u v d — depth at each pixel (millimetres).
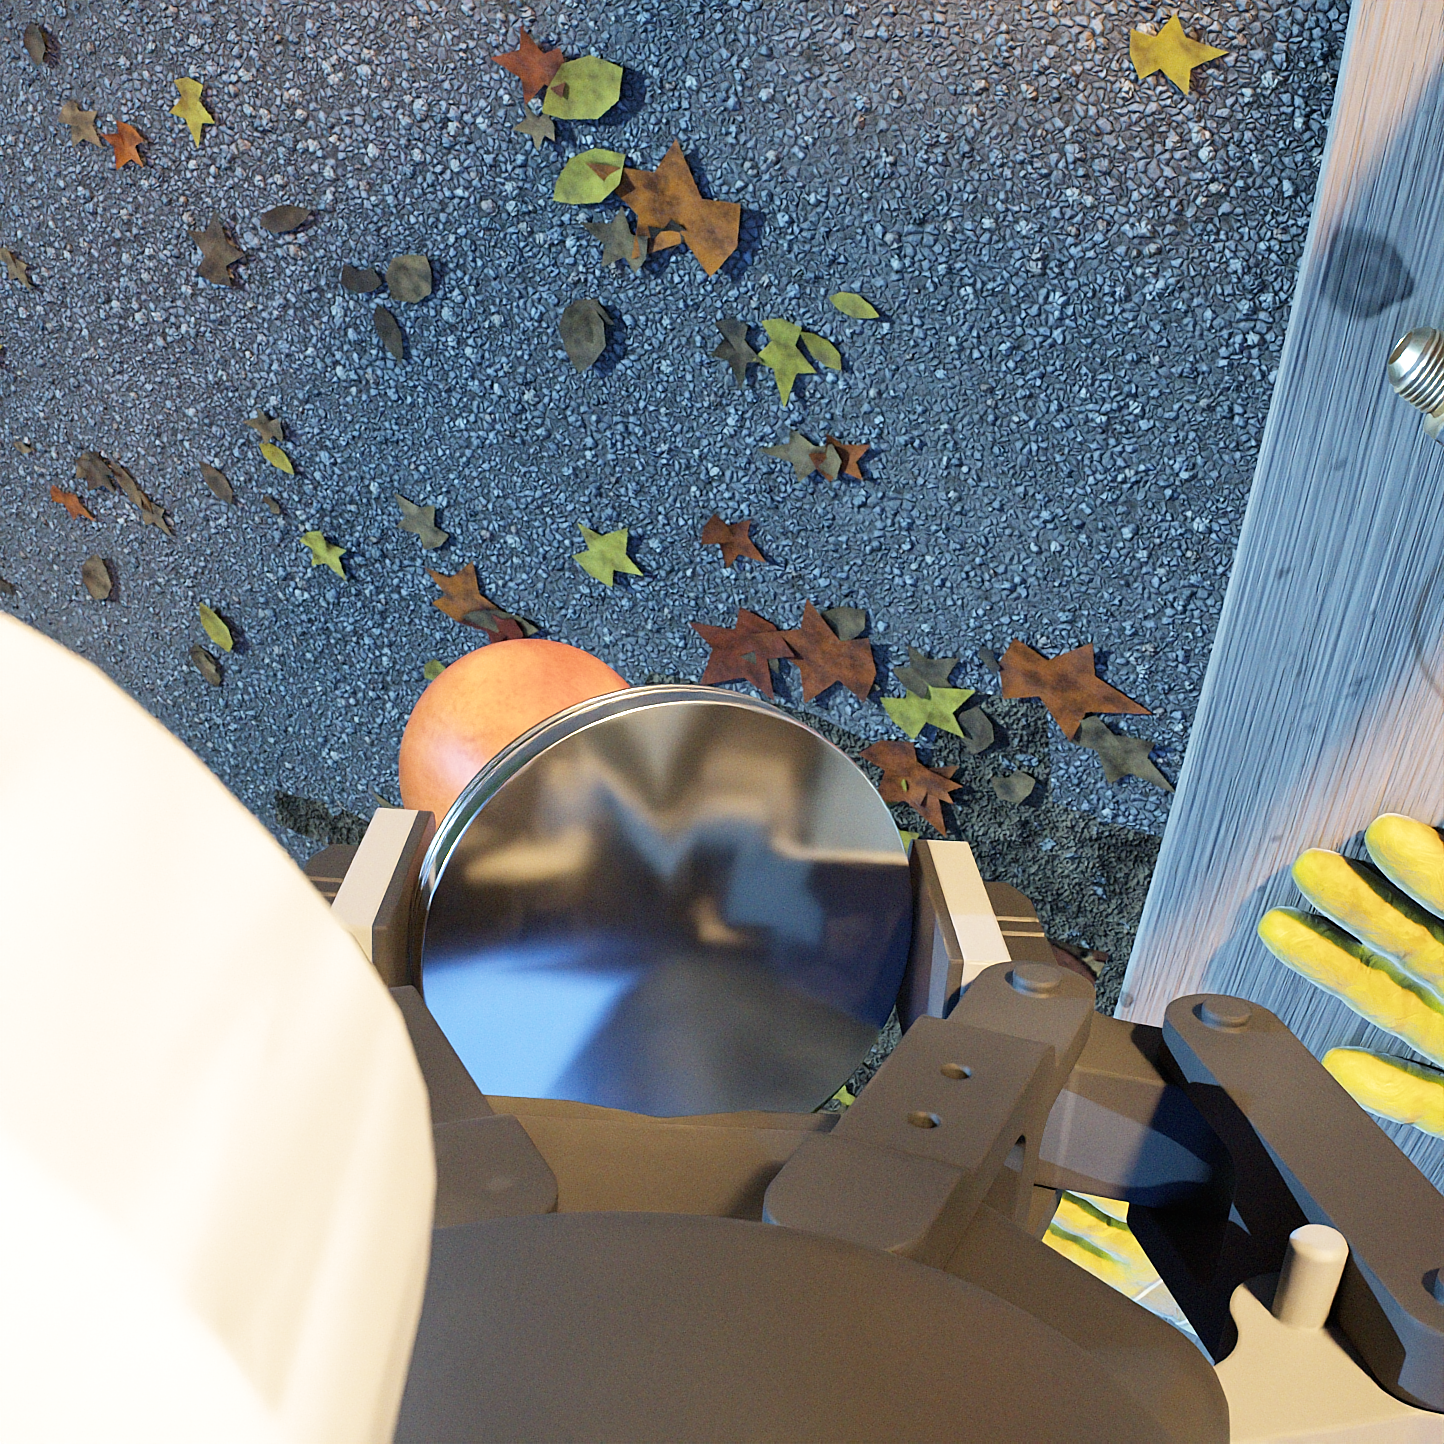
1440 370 388
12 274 1884
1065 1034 166
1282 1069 161
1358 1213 138
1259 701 504
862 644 1703
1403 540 446
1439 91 362
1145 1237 173
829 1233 120
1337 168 387
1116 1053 174
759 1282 85
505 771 188
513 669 248
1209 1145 169
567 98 1426
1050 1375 87
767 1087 208
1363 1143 149
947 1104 143
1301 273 411
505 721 239
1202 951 584
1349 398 426
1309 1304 133
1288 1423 123
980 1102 143
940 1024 156
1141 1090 169
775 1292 84
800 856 201
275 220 1660
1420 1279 129
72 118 1678
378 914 184
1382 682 479
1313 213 399
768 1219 122
